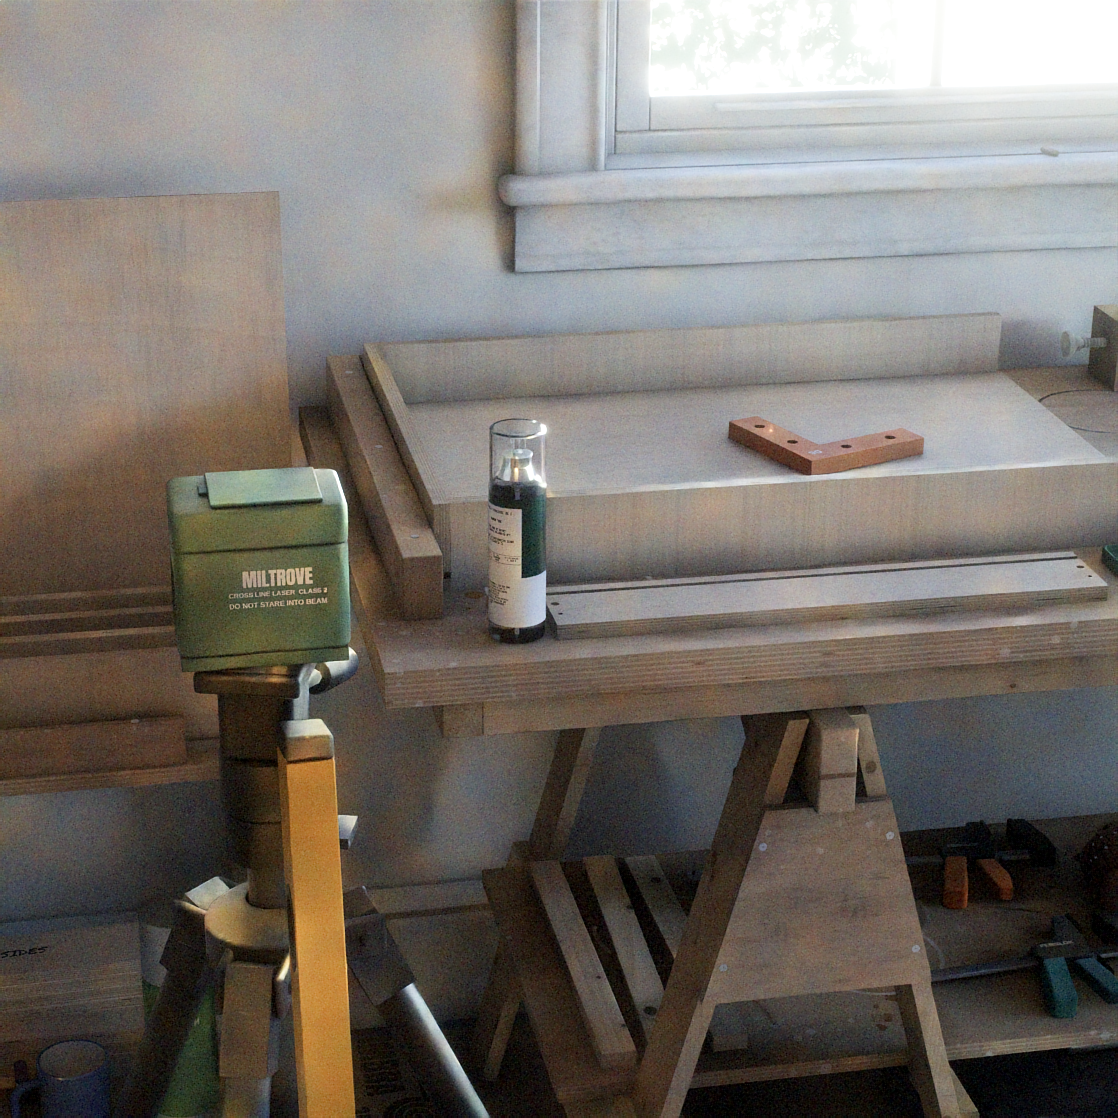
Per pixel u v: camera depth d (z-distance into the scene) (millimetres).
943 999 2696
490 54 2769
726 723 3146
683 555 2370
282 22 2710
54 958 2837
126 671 2501
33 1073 2814
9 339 2680
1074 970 2735
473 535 2319
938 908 2881
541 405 2804
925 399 2836
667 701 2294
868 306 2972
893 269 2961
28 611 2635
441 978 3187
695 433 2716
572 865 2971
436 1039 1502
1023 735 3241
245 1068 1380
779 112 2947
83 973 2824
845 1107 3036
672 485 2353
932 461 2635
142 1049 1533
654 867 2929
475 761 3095
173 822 3044
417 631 2245
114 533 2755
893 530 2405
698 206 2866
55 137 2708
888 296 2973
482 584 2340
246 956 1404
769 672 2235
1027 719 3233
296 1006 1341
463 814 3120
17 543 2736
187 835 3054
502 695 2191
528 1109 3026
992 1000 2695
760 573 2340
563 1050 2596
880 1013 2668
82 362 2702
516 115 2783
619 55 2883
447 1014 3209
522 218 2830
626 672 2207
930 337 2903
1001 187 2927
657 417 2767
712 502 2356
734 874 2379
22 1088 2677
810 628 2258
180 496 1328
